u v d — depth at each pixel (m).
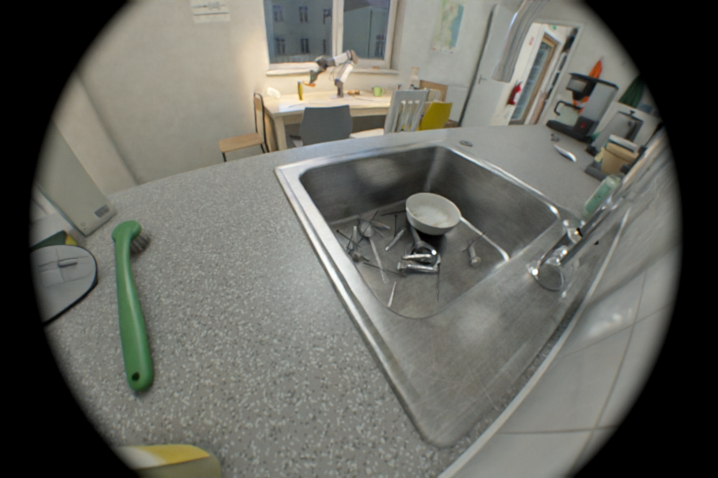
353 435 0.139
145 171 1.741
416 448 0.132
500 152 0.605
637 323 0.101
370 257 0.489
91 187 0.257
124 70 1.193
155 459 0.072
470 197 0.571
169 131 1.661
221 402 0.146
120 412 0.124
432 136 0.650
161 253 0.253
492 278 0.251
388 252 0.503
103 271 0.222
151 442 0.115
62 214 0.237
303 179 0.433
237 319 0.201
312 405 0.153
